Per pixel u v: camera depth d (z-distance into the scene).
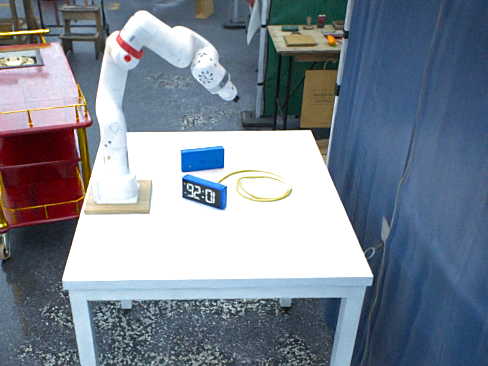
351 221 2.263
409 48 1.651
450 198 1.353
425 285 1.532
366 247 2.067
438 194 1.427
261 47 4.402
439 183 1.416
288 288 1.608
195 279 1.574
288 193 1.934
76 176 3.582
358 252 1.666
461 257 1.300
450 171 1.355
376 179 1.940
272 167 2.102
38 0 6.381
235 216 1.831
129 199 1.876
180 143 2.275
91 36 5.978
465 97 1.290
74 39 6.306
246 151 2.212
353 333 1.707
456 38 1.321
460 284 1.295
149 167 2.110
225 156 2.178
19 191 3.442
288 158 2.160
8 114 2.637
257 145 2.254
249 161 2.143
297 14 4.268
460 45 1.296
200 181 1.859
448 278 1.357
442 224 1.405
